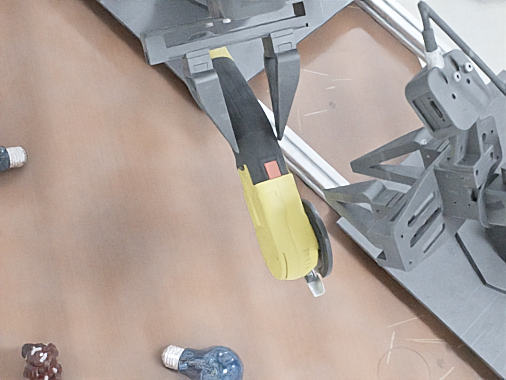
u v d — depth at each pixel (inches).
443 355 43.98
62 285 42.02
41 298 41.56
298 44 50.66
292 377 42.10
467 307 43.74
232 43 28.17
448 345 44.27
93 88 46.96
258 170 29.50
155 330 41.88
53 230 43.12
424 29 22.38
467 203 24.95
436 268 44.37
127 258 43.19
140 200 44.65
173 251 43.78
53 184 44.17
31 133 45.17
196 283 43.27
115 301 42.14
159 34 27.37
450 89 22.93
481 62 22.77
